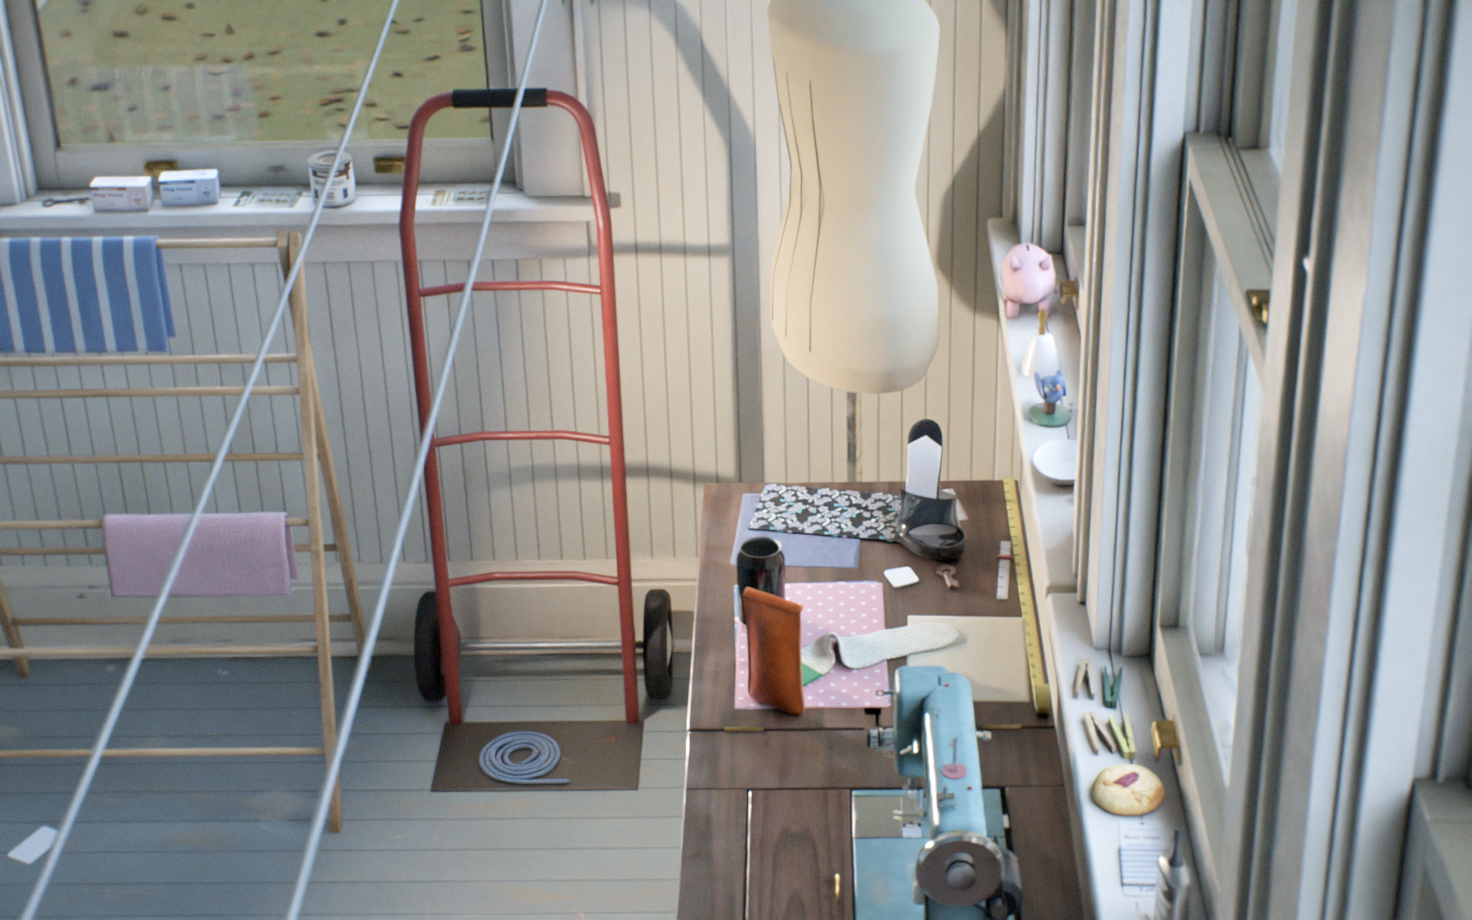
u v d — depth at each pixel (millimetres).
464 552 4637
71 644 4729
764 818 3047
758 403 4472
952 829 2688
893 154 3753
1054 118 3896
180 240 3981
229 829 4261
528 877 4130
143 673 4679
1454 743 1677
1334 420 1608
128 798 4344
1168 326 2792
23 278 3995
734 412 4482
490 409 4487
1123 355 2830
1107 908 2608
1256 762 1893
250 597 4670
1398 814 1692
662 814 4268
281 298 1955
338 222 4240
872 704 3248
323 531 4619
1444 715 1658
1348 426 1567
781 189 4267
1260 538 1882
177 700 4599
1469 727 1670
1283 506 1783
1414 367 1526
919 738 2913
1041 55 3859
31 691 4636
